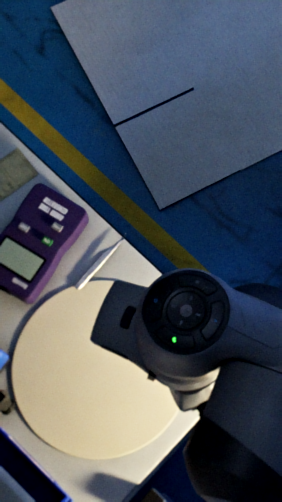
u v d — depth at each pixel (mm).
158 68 2736
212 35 2783
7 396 1541
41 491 1313
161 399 1567
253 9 2820
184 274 820
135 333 849
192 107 2704
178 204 2615
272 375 822
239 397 820
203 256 2572
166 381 911
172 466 2389
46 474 1271
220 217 2611
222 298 808
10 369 1568
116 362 1582
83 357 1580
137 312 828
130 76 2721
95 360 1580
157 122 2681
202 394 989
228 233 2598
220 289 812
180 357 797
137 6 2796
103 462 1531
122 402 1561
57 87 2702
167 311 805
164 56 2750
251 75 2750
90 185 2614
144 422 1553
